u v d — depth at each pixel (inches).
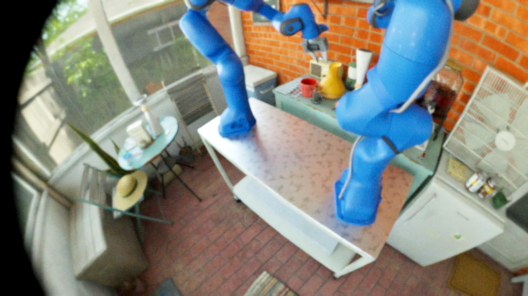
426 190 29.52
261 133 34.71
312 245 43.60
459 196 25.37
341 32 40.34
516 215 29.87
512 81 15.90
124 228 41.81
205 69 62.94
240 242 51.17
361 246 20.89
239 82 27.33
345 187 22.47
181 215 55.44
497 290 32.79
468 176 28.05
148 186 56.74
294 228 45.01
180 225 52.86
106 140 40.73
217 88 71.28
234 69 23.88
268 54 63.60
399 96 11.85
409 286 41.16
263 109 40.31
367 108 14.22
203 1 15.37
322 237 41.30
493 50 19.56
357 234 21.99
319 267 47.04
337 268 39.50
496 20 15.78
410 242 41.28
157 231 50.04
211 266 45.06
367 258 20.90
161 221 48.58
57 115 41.74
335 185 26.64
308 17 24.74
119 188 36.71
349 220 22.98
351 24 37.08
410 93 11.31
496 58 19.95
